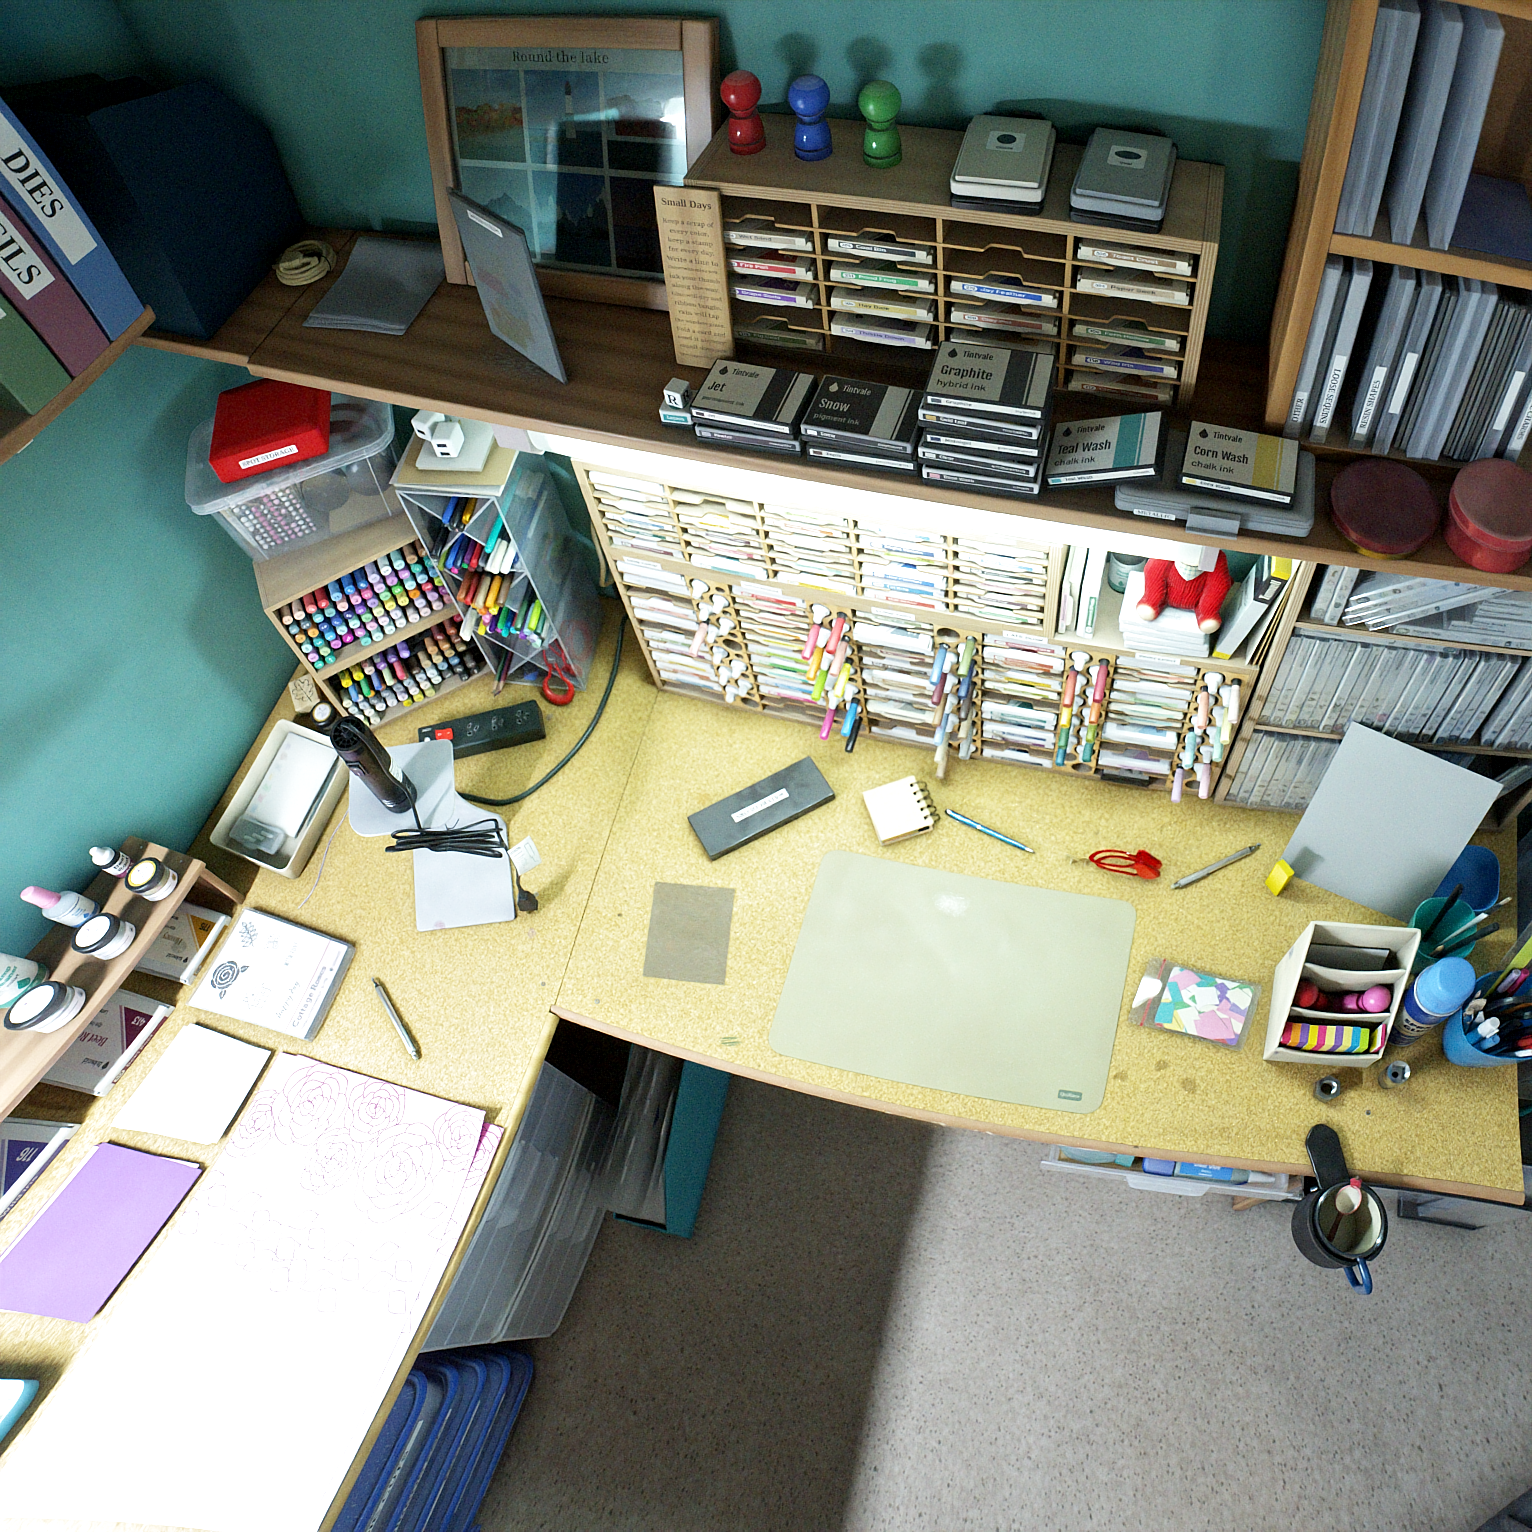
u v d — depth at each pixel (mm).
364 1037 1185
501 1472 1419
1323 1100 1158
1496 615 1102
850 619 1344
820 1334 1518
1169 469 964
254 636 1475
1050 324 989
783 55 993
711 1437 1432
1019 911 1367
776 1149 1740
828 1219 1650
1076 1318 1536
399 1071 1159
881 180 953
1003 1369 1487
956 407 924
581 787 1475
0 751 1076
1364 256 839
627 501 1288
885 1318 1535
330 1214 1048
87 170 957
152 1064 1153
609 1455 1423
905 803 1455
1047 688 1365
